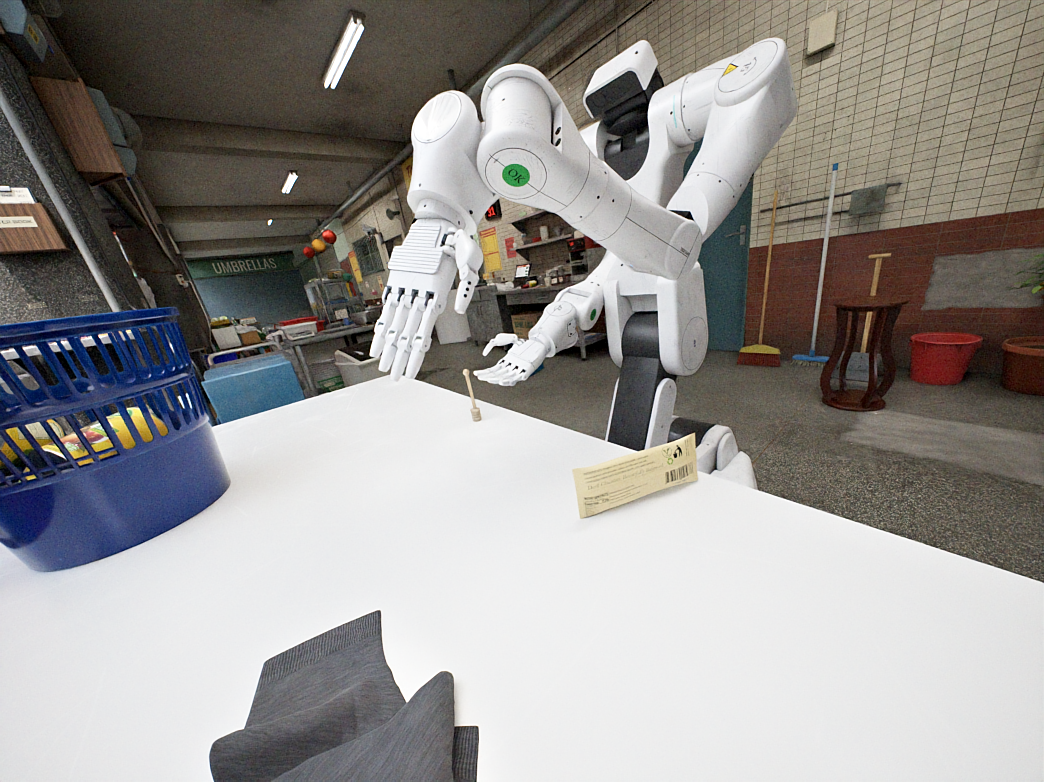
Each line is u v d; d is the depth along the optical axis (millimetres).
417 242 383
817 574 295
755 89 500
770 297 2850
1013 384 1892
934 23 1891
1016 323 2013
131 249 4233
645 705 228
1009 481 1314
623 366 909
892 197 2199
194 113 4263
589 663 256
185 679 292
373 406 928
